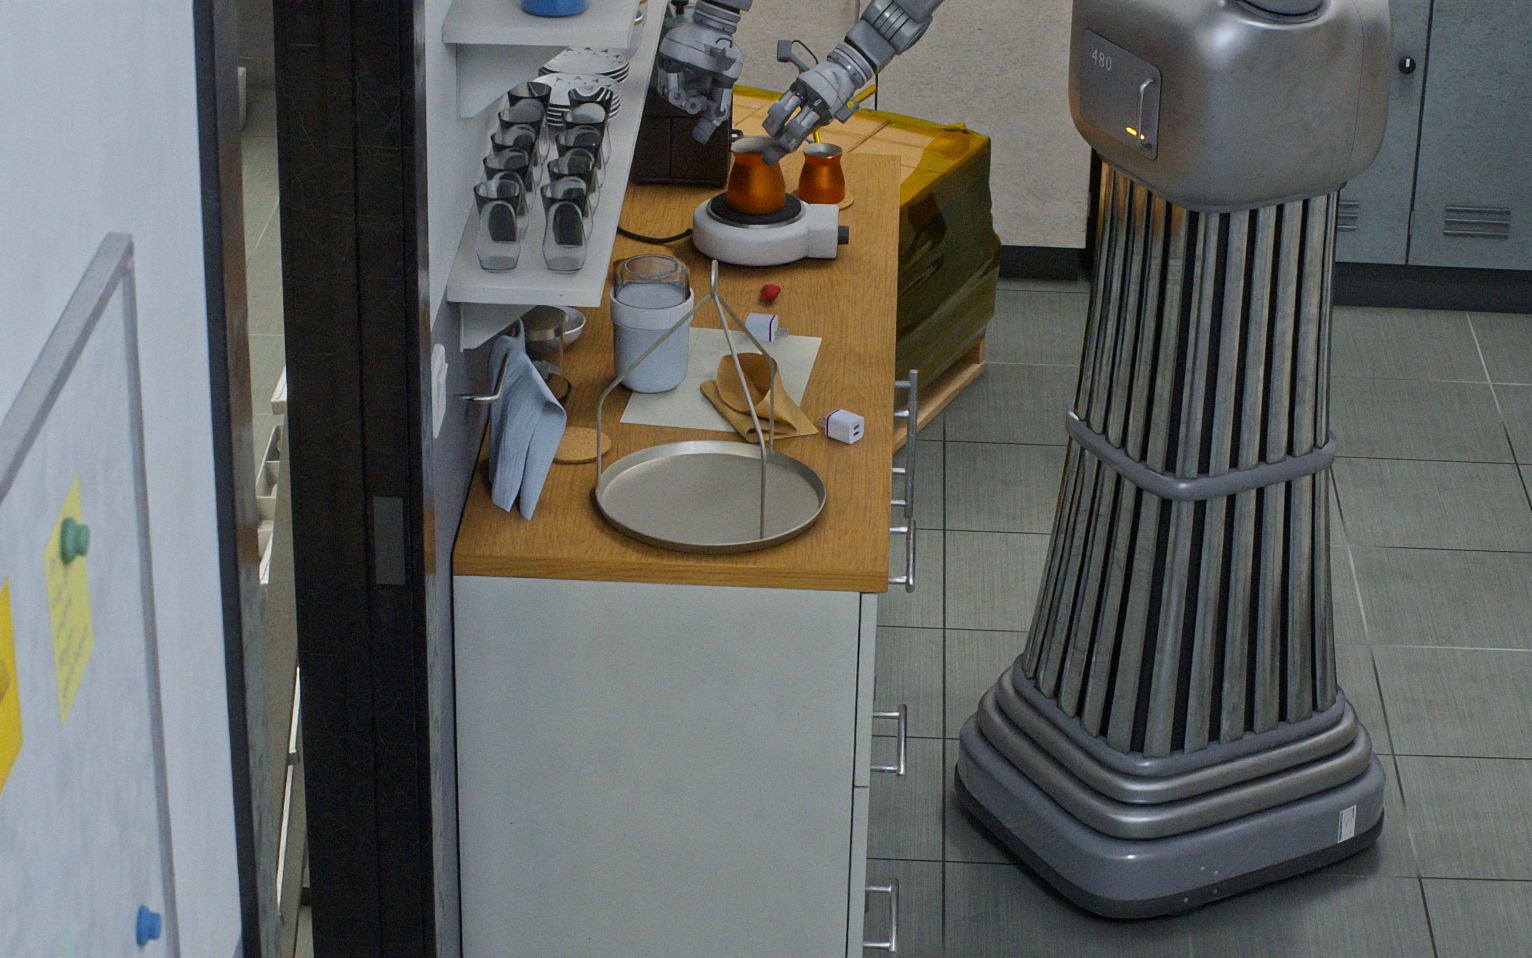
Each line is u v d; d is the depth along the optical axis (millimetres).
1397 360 6627
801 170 5034
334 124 3397
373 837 3754
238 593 2558
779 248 4681
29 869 1935
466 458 4087
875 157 5087
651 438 4229
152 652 2241
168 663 2375
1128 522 4747
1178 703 4817
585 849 4115
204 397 2470
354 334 3495
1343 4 4431
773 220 4688
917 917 4885
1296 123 4454
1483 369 6599
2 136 1861
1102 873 4810
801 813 4078
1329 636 4905
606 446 4193
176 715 2409
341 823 3762
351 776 3721
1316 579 4848
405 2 3358
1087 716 4869
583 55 4423
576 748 4055
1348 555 5898
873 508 4073
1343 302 6854
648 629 3981
